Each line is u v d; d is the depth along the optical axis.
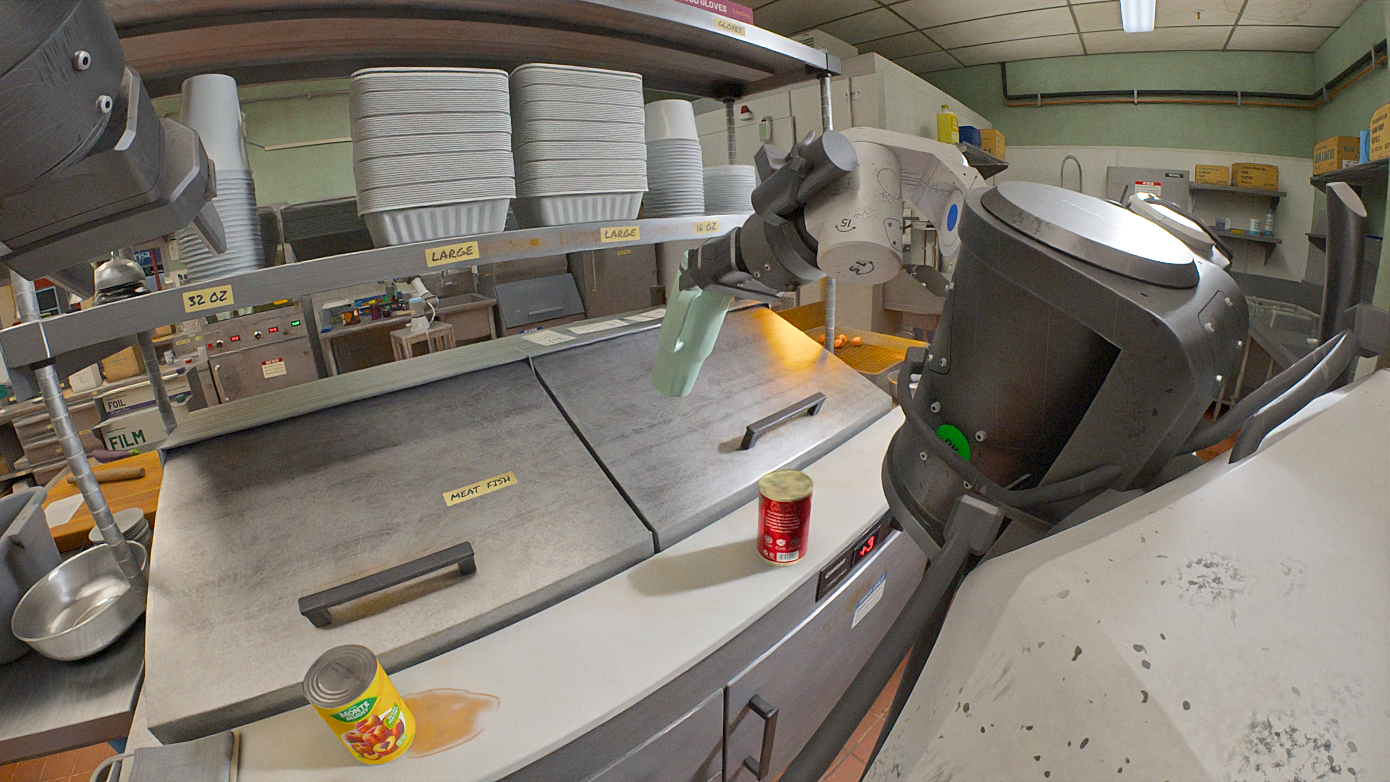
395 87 0.480
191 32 0.374
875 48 3.529
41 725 0.177
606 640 0.473
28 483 1.372
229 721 0.288
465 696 0.388
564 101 0.636
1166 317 0.078
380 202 0.504
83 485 0.298
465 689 0.397
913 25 2.923
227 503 0.477
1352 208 0.052
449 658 0.435
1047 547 0.076
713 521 0.698
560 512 0.625
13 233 0.081
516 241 0.608
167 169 0.134
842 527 0.642
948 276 3.339
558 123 0.636
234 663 0.326
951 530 0.091
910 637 0.074
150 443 0.968
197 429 0.553
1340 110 1.099
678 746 0.532
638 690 0.407
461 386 0.796
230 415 0.614
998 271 0.123
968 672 0.063
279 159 2.656
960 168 0.309
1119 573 0.053
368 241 0.698
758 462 0.781
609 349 0.979
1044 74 3.164
